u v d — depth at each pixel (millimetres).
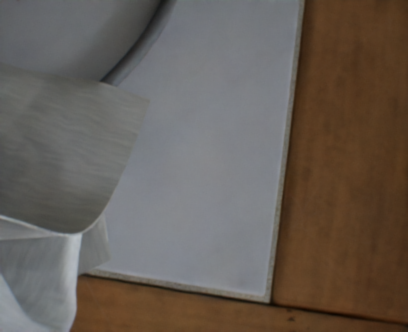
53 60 461
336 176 455
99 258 427
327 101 467
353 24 482
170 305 429
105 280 432
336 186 454
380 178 457
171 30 472
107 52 465
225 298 437
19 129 435
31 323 396
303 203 449
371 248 446
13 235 395
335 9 483
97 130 438
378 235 448
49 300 417
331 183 454
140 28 471
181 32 472
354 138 462
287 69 471
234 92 464
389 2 488
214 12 477
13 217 421
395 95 471
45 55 462
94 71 461
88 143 434
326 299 436
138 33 470
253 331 429
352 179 455
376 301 438
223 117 460
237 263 438
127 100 449
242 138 457
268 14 479
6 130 435
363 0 487
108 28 469
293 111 467
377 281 441
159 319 427
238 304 433
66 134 435
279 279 438
